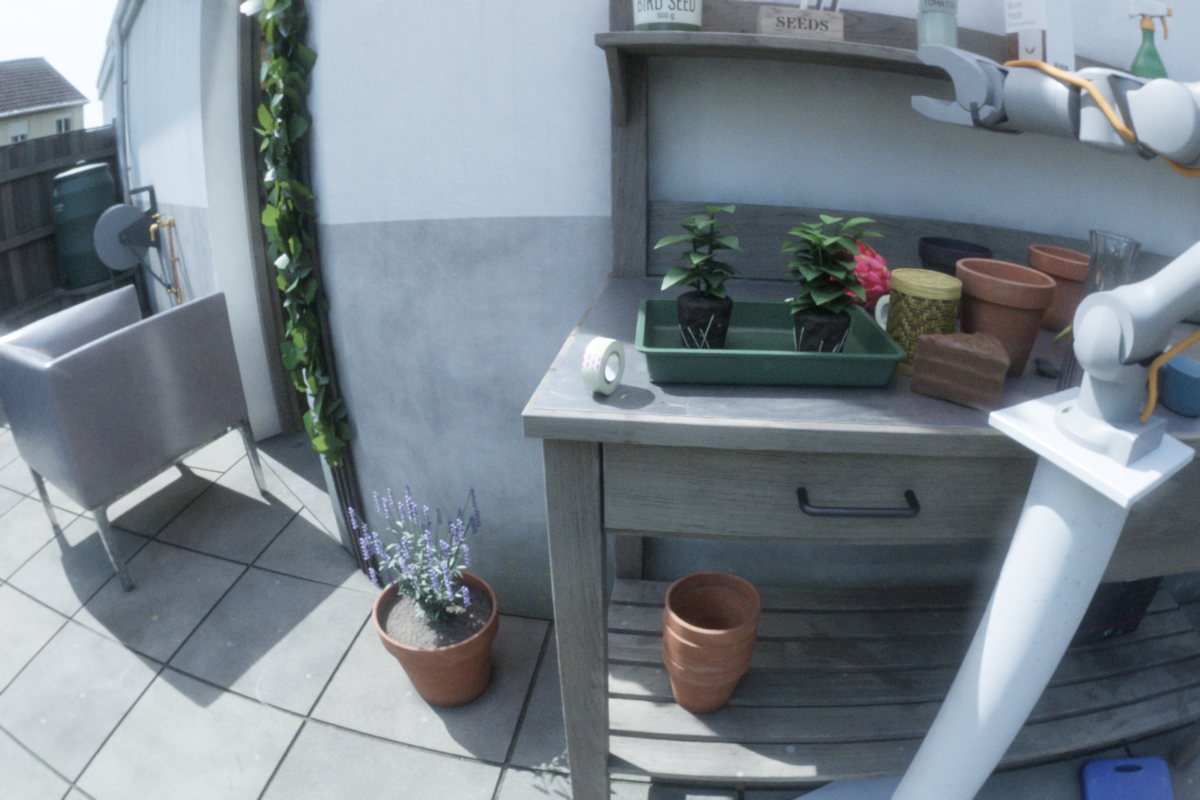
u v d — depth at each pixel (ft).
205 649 4.363
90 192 11.264
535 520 4.699
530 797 3.458
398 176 3.860
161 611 4.686
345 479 5.038
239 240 7.025
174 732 3.491
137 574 5.102
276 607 4.974
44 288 11.987
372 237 4.041
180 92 6.865
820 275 2.265
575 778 3.012
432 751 3.780
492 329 4.172
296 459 7.453
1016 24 2.615
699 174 3.619
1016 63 1.635
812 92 3.332
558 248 3.908
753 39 2.671
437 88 3.612
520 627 4.968
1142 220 3.181
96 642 4.133
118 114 11.711
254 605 4.961
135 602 4.726
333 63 3.609
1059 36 2.379
